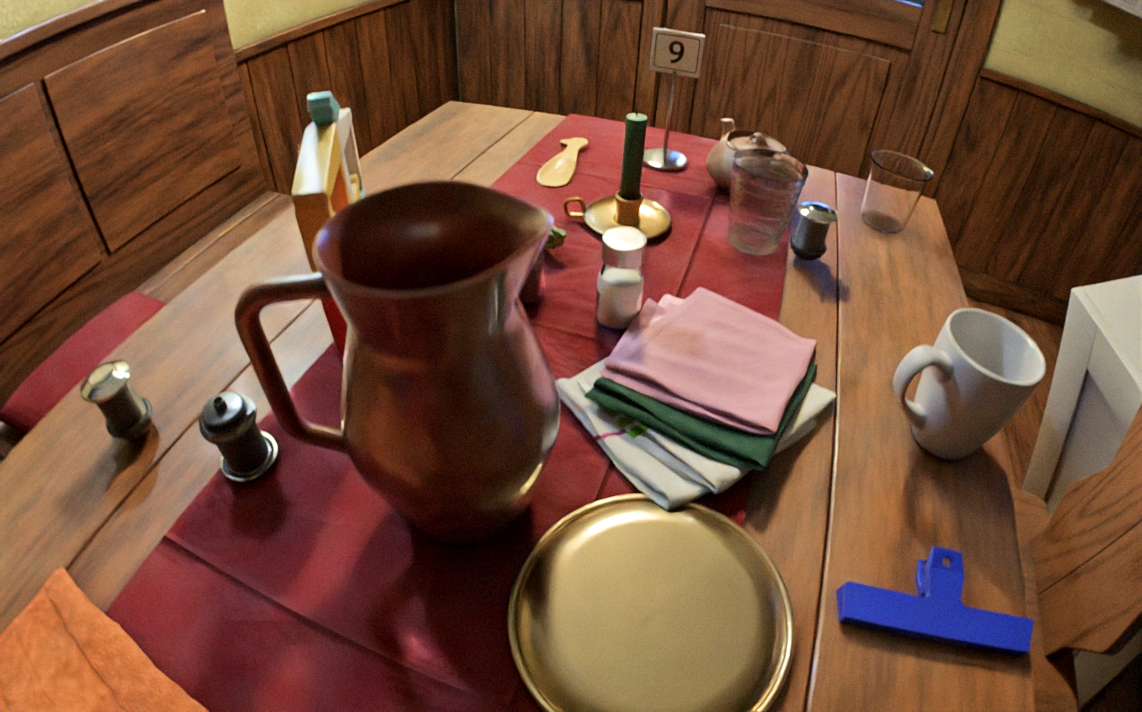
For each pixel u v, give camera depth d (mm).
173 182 1009
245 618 303
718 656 300
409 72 1765
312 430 312
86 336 776
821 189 765
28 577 294
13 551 305
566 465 406
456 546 348
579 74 1906
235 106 1108
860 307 569
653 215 658
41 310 792
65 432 389
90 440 387
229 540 340
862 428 449
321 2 1311
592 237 623
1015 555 363
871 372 499
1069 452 828
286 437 406
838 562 361
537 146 794
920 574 350
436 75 1919
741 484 401
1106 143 1414
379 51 1586
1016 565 356
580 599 322
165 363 457
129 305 847
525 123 869
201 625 295
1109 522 547
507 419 276
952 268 643
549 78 1947
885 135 1725
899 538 375
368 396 260
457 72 2042
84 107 762
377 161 756
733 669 294
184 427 408
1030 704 282
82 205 825
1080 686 762
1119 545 516
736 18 1648
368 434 270
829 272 612
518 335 275
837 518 387
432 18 1776
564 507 381
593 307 535
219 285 542
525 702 287
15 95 626
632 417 417
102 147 825
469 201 283
